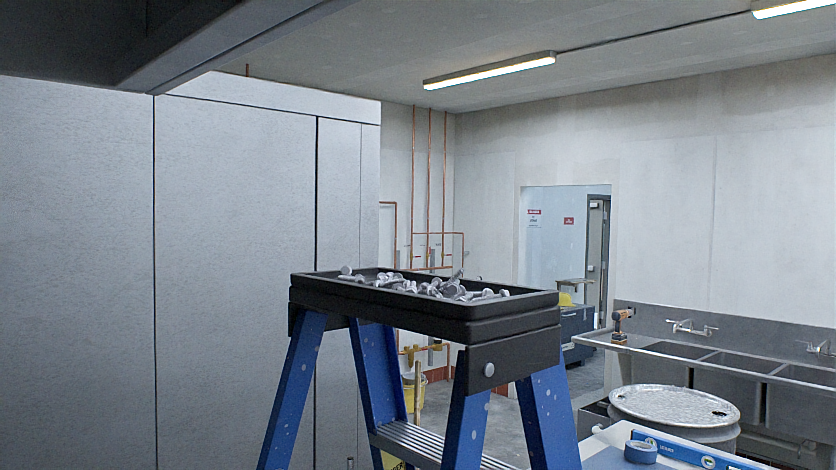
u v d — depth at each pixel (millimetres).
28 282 1494
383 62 3937
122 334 1662
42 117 1496
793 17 2845
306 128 2050
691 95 4120
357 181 2217
